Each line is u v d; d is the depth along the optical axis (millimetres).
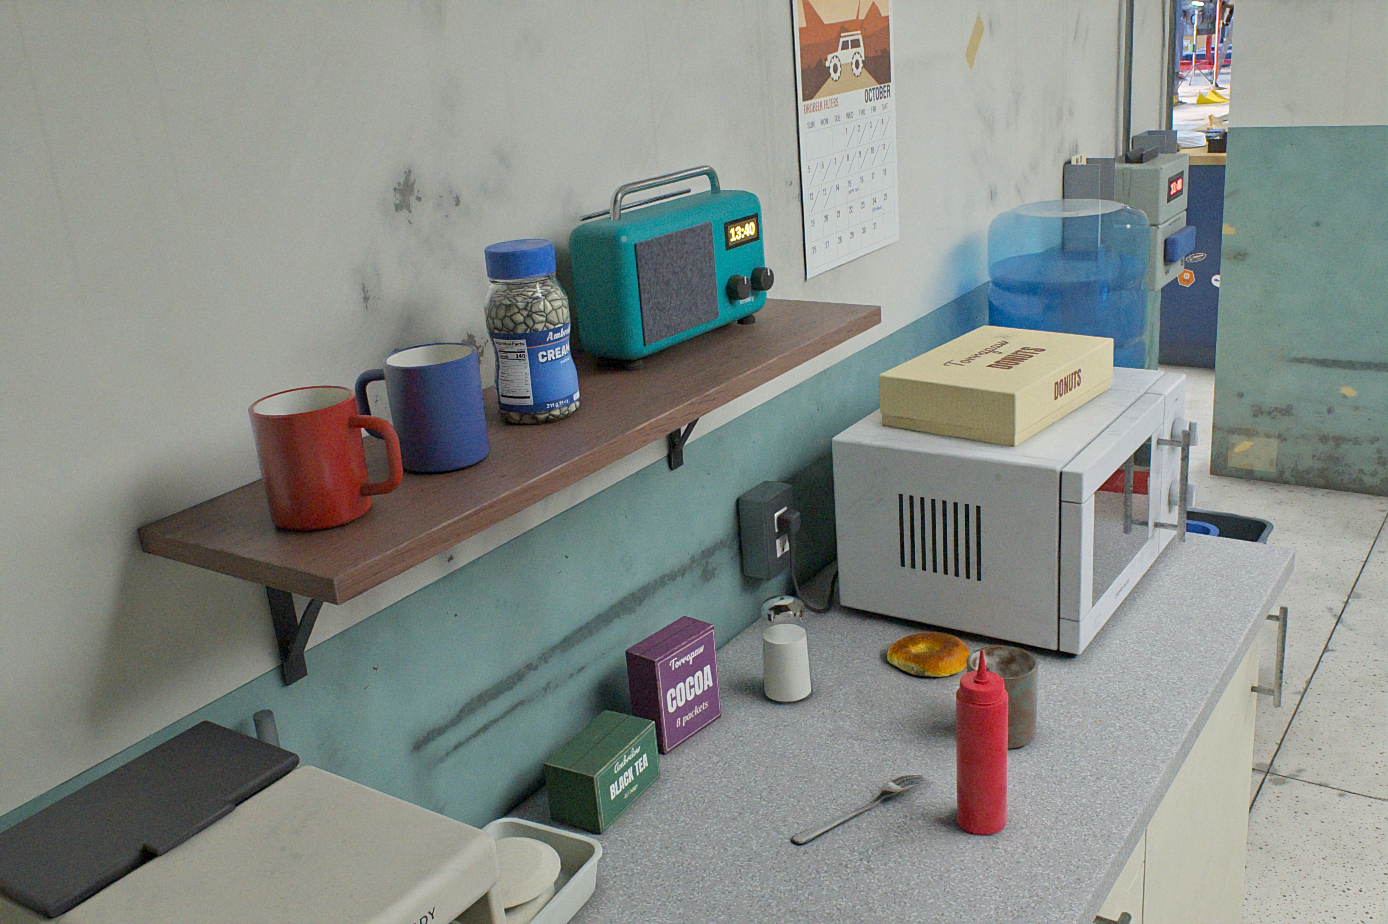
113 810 904
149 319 1070
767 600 1683
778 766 1560
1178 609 1853
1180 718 1589
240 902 804
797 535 2008
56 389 1013
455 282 1347
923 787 1497
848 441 1821
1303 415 4522
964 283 2406
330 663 1274
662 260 1394
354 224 1231
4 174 960
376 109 1235
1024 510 1702
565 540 1547
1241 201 4414
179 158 1074
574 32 1449
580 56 1462
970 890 1323
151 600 1104
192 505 1125
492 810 1500
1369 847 2747
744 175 1763
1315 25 4127
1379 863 2697
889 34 2039
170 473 1103
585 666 1610
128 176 1039
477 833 852
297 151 1168
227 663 1175
